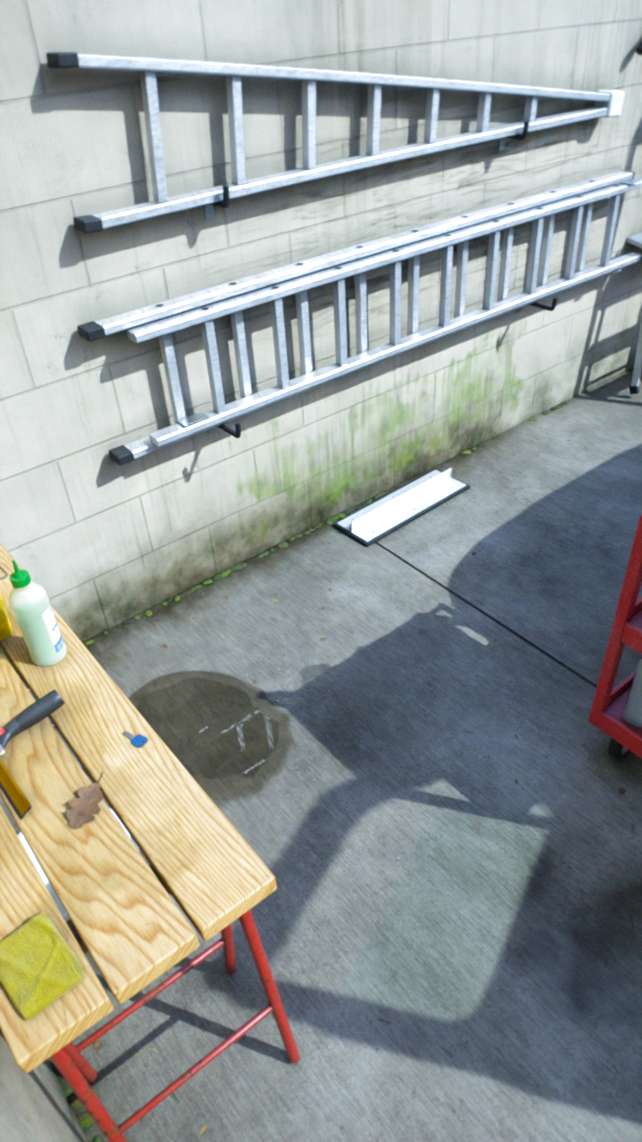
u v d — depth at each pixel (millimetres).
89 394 2205
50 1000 979
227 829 1174
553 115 2799
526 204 2854
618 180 3130
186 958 1758
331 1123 1486
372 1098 1516
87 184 1926
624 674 2372
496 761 2144
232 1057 1589
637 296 3784
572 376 3752
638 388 3771
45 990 988
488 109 2544
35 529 2301
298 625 2629
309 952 1755
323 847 1964
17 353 2019
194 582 2814
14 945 1036
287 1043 1519
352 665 2467
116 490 2417
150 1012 1668
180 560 2721
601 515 3039
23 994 984
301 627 2620
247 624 2647
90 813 1207
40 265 1950
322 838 1985
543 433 3575
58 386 2135
